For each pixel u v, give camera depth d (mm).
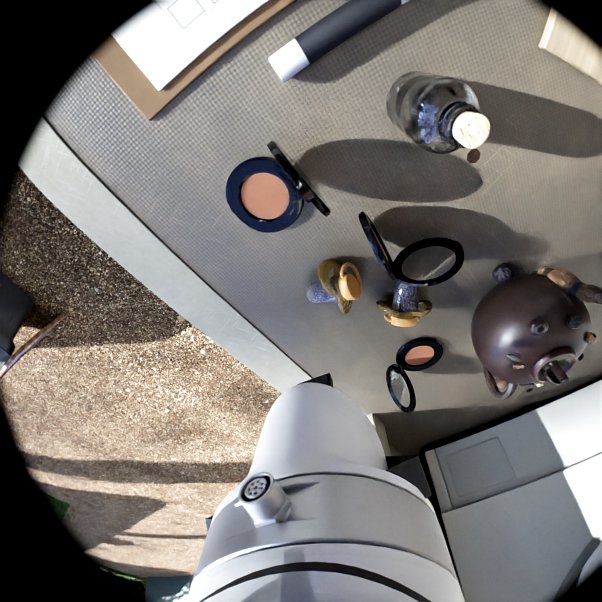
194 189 231
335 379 404
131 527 3503
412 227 275
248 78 189
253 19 164
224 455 2330
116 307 1341
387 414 477
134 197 227
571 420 460
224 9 156
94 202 222
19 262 1119
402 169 241
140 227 242
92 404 1777
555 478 418
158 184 224
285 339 346
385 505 77
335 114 210
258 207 243
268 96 197
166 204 235
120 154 205
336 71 193
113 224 236
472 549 412
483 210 271
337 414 116
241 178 225
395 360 393
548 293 252
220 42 170
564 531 369
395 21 176
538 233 293
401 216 267
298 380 394
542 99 214
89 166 206
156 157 211
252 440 2216
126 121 192
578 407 466
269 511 70
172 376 1676
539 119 224
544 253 310
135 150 206
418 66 195
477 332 289
